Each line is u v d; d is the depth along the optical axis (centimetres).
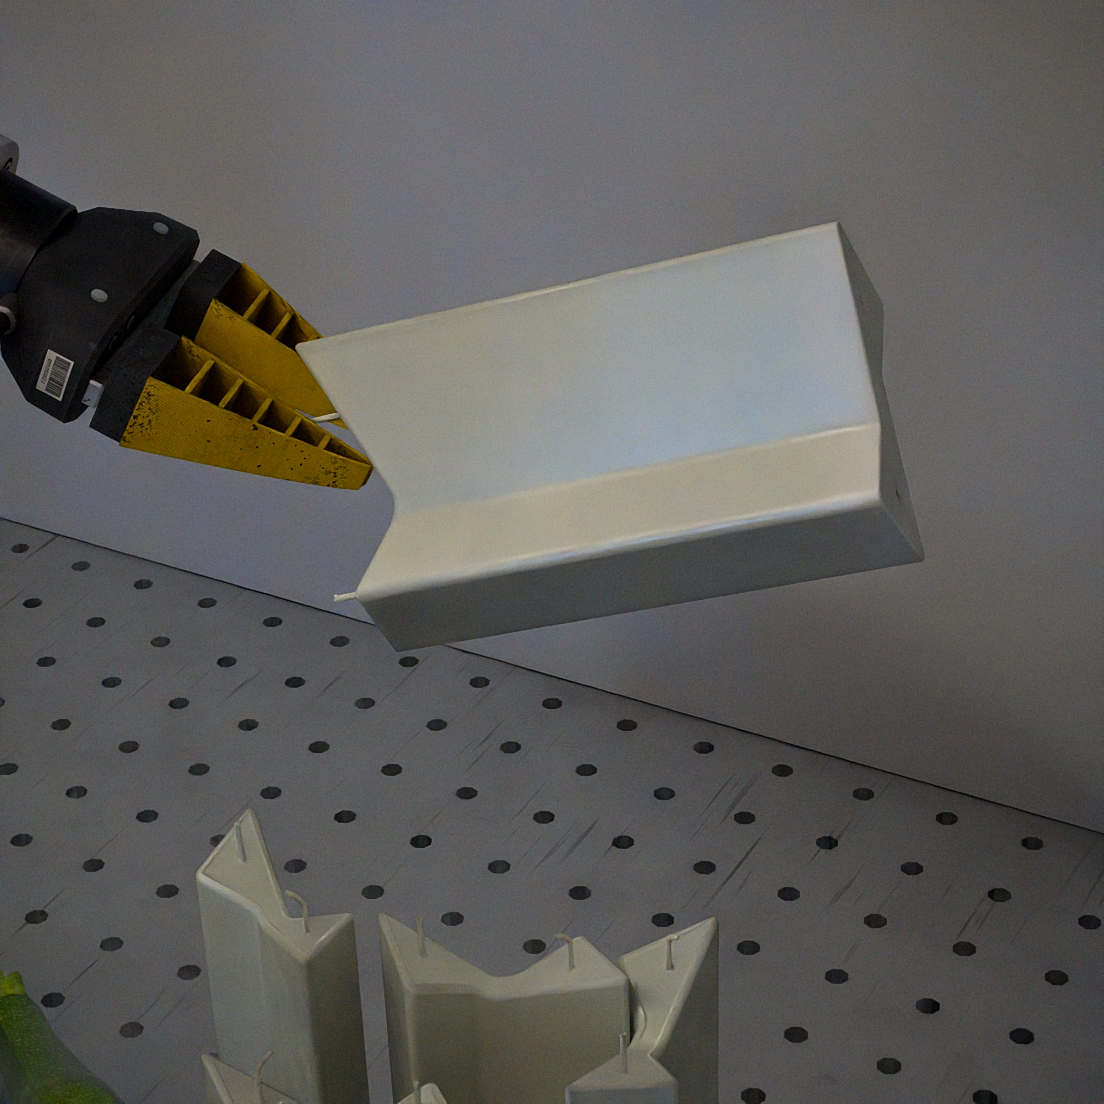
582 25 141.8
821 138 137.9
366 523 166.8
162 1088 134.9
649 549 89.7
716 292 89.0
